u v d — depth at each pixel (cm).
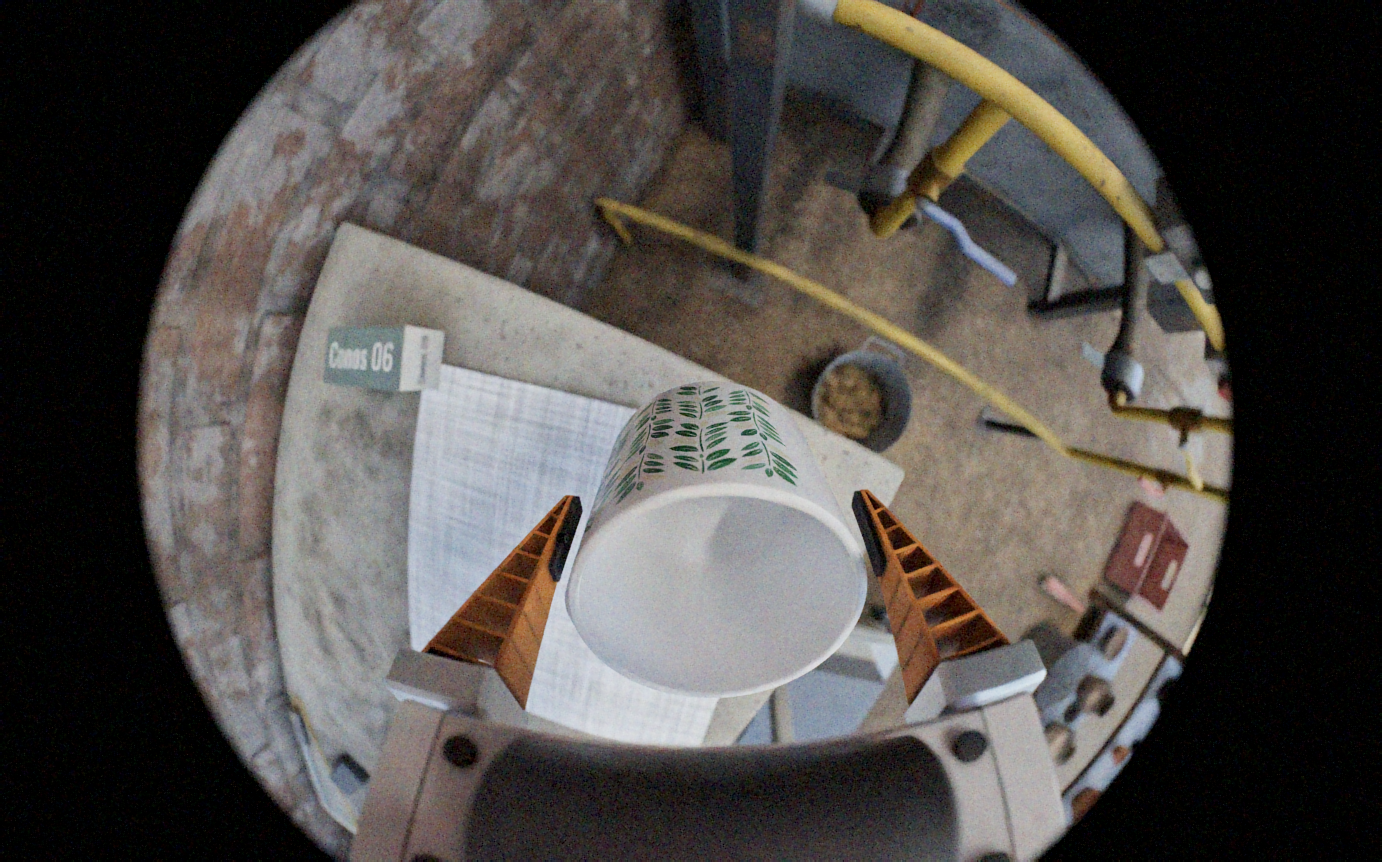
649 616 17.0
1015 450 108.3
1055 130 14.0
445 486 33.0
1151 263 15.6
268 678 37.8
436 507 33.4
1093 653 95.3
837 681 87.5
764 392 114.7
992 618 113.5
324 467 35.0
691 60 85.3
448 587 34.1
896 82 53.6
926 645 8.3
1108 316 98.6
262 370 30.5
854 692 87.4
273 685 39.0
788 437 15.0
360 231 32.3
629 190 101.4
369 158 31.5
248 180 18.2
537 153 60.4
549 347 31.3
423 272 31.8
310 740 43.2
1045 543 109.3
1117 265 54.7
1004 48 30.3
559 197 74.2
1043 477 107.7
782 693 65.9
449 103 36.8
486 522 32.9
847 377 109.8
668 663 15.3
